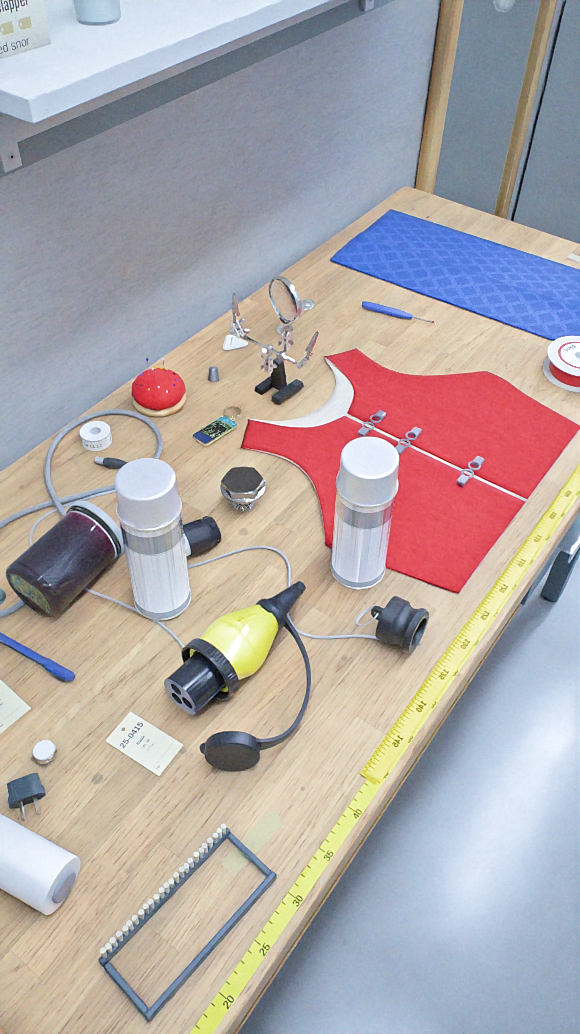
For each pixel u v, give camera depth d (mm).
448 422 1192
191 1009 681
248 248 1401
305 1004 1472
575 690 1927
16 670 897
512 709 1888
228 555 1016
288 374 1266
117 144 1055
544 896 1609
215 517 1059
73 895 740
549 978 1511
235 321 1196
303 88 1324
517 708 1890
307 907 738
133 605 960
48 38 748
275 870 759
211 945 704
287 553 1020
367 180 1633
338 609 964
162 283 1255
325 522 1051
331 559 1009
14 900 736
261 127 1281
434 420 1194
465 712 1880
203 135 1180
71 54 736
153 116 1084
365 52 1423
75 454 1132
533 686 1931
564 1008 1478
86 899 738
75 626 938
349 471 839
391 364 1290
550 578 2045
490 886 1619
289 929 725
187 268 1289
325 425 1180
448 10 1550
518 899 1604
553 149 2250
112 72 721
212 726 857
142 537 837
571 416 1214
